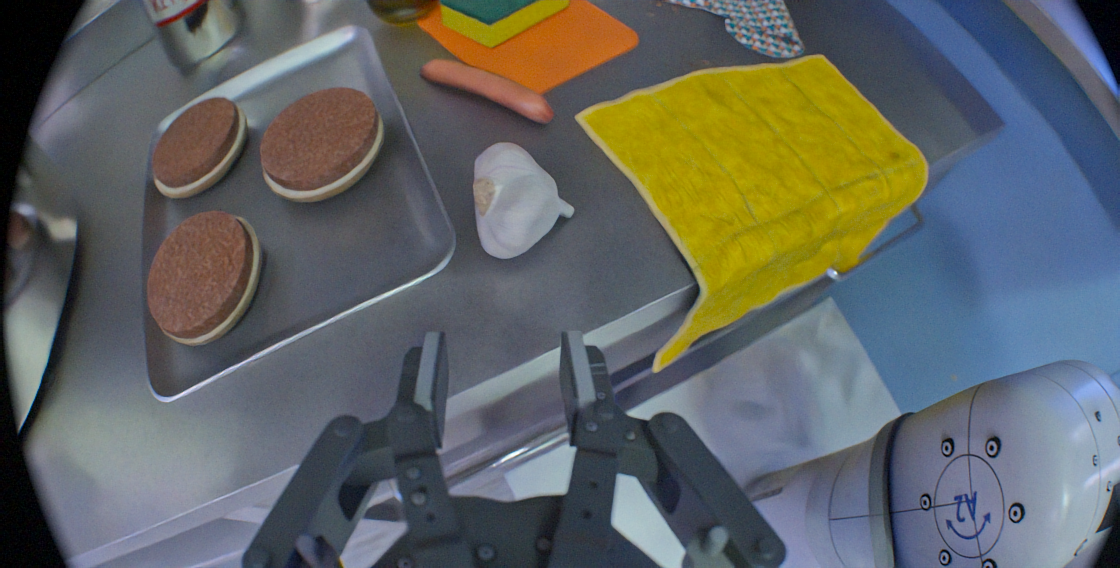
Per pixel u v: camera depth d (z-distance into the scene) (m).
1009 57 0.425
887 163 0.385
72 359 0.260
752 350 0.468
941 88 0.467
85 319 0.276
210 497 0.241
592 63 0.406
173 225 0.314
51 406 0.240
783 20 0.448
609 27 0.431
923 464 0.171
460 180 0.348
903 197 0.392
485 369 0.293
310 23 0.428
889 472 0.197
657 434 0.142
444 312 0.306
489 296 0.312
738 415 0.441
